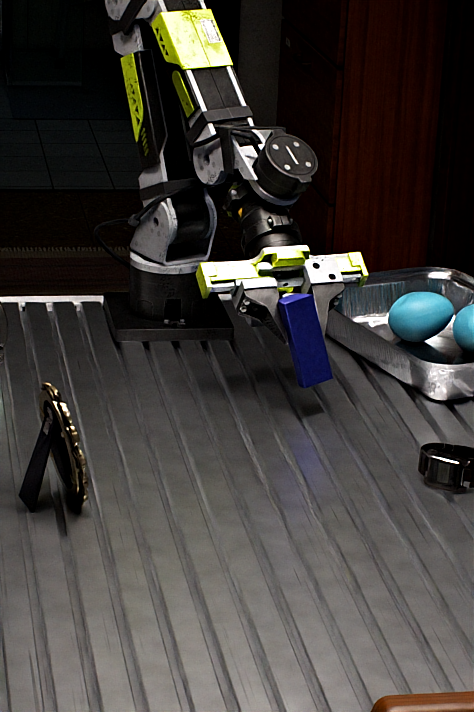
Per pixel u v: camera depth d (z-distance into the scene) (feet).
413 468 5.957
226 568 5.302
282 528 5.491
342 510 5.624
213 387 6.575
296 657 4.751
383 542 5.422
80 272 16.635
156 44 6.775
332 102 13.994
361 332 6.856
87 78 25.017
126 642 4.864
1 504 5.556
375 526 5.525
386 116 14.009
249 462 5.945
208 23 6.801
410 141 14.110
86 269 16.729
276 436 6.268
